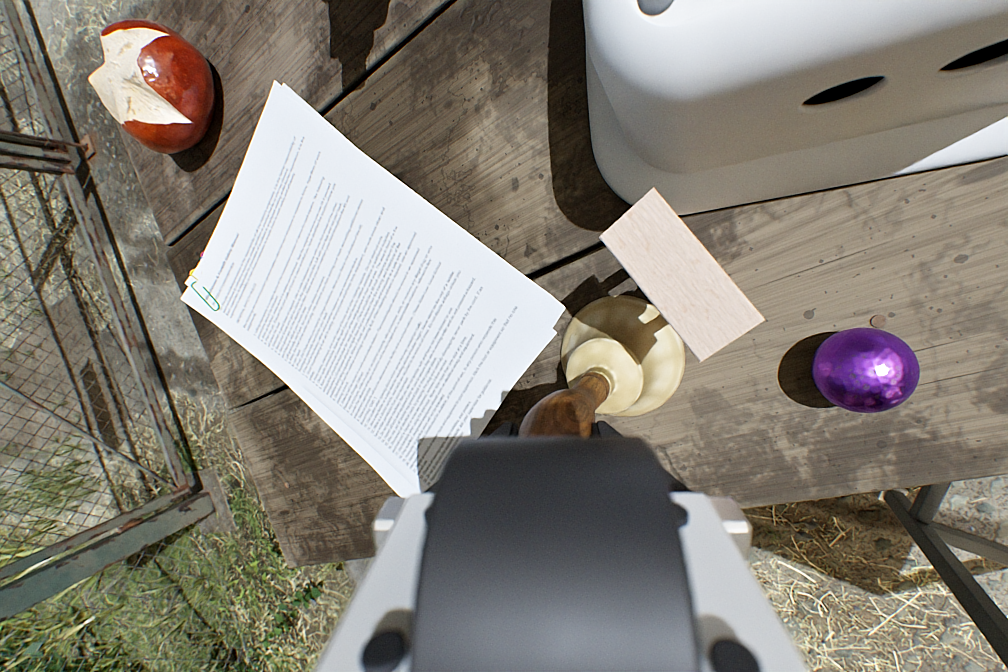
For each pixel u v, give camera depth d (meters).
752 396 0.254
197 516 1.959
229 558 2.068
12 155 1.721
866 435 0.234
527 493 0.056
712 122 0.161
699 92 0.138
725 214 0.242
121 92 0.349
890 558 0.939
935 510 0.725
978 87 0.158
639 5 0.129
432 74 0.299
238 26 0.364
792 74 0.131
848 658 1.015
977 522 0.868
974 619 0.560
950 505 0.881
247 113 0.378
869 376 0.194
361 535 0.419
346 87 0.332
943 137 0.191
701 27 0.123
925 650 0.947
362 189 0.327
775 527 1.028
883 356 0.193
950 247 0.206
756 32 0.121
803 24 0.117
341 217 0.338
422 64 0.301
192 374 1.910
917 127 0.193
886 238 0.215
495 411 0.316
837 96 0.213
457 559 0.050
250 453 0.469
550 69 0.266
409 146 0.317
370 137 0.330
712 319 0.145
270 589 1.971
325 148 0.334
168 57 0.342
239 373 0.451
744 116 0.159
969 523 0.874
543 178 0.281
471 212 0.307
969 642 0.911
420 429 0.348
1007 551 0.698
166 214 0.452
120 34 0.337
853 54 0.123
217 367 0.465
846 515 0.962
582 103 0.262
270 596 1.982
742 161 0.221
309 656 1.935
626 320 0.256
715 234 0.246
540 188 0.283
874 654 0.990
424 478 0.356
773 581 1.052
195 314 0.464
